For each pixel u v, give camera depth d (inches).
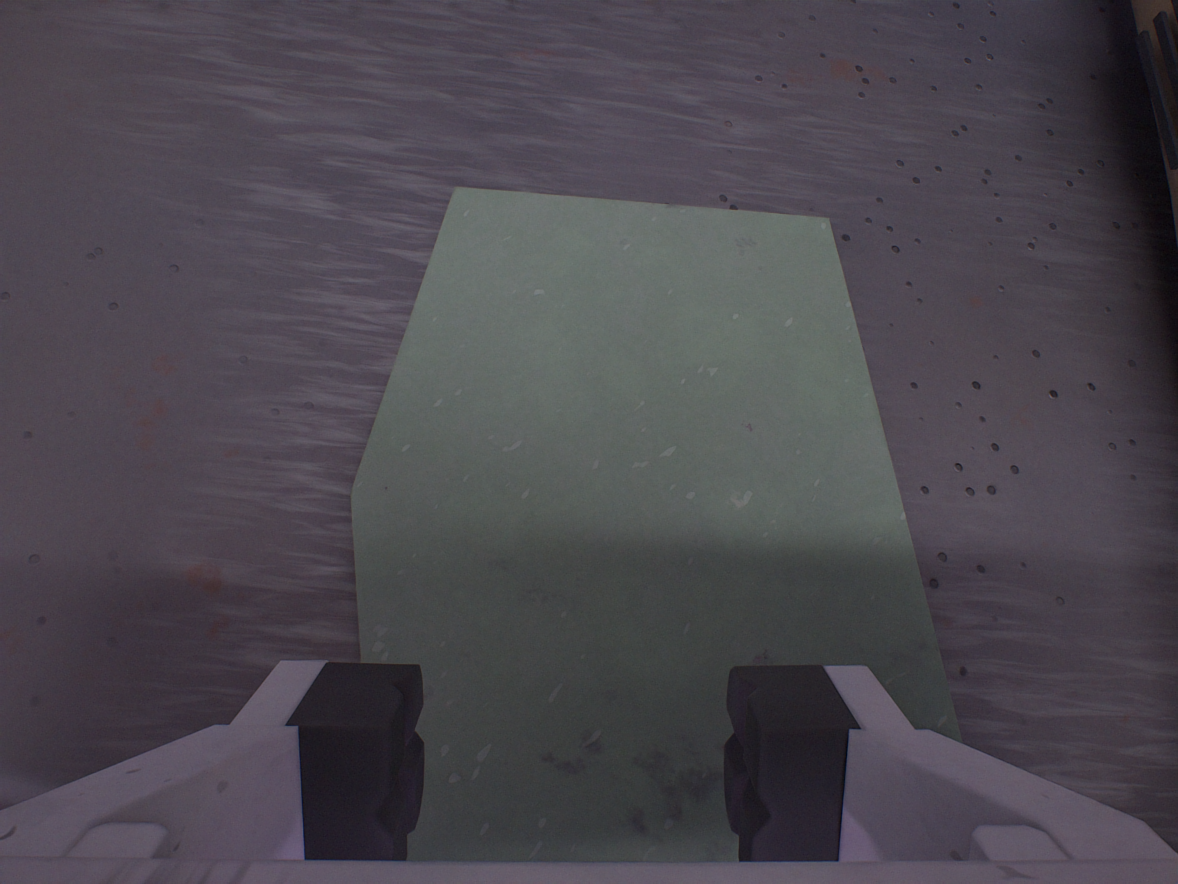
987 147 7.40
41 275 6.07
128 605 5.50
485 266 6.42
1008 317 6.92
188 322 6.10
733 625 5.85
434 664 5.55
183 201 6.37
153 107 6.57
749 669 3.76
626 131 7.01
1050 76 7.73
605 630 5.74
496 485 5.94
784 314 6.60
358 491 5.82
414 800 3.74
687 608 5.85
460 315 6.28
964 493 6.43
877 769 3.13
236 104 6.66
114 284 6.12
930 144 7.34
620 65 7.19
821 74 7.42
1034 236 7.19
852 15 7.66
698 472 6.14
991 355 6.80
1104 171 7.48
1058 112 7.62
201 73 6.70
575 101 7.04
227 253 6.29
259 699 3.38
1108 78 7.81
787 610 5.93
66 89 6.53
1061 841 2.51
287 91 6.75
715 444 6.22
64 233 6.19
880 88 7.45
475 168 6.74
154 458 5.80
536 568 5.81
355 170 6.61
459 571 5.74
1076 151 7.51
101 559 5.57
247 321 6.16
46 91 6.50
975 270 7.02
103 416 5.84
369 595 5.63
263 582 5.65
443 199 6.63
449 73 6.97
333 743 3.22
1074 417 6.73
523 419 6.10
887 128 7.33
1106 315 7.04
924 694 5.87
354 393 6.09
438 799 5.32
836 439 6.34
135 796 2.64
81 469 5.72
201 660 5.46
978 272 7.02
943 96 7.51
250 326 6.15
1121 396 6.83
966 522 6.36
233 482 5.81
